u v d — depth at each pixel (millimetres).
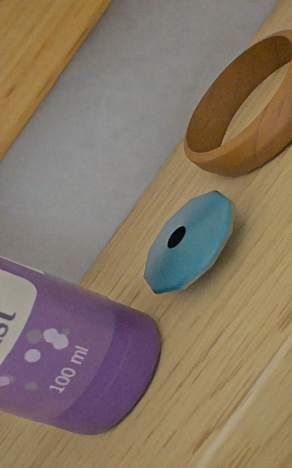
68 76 274
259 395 177
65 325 203
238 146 222
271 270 197
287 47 244
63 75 273
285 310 183
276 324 183
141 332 216
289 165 217
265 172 226
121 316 216
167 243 236
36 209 282
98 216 289
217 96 260
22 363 199
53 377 202
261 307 191
